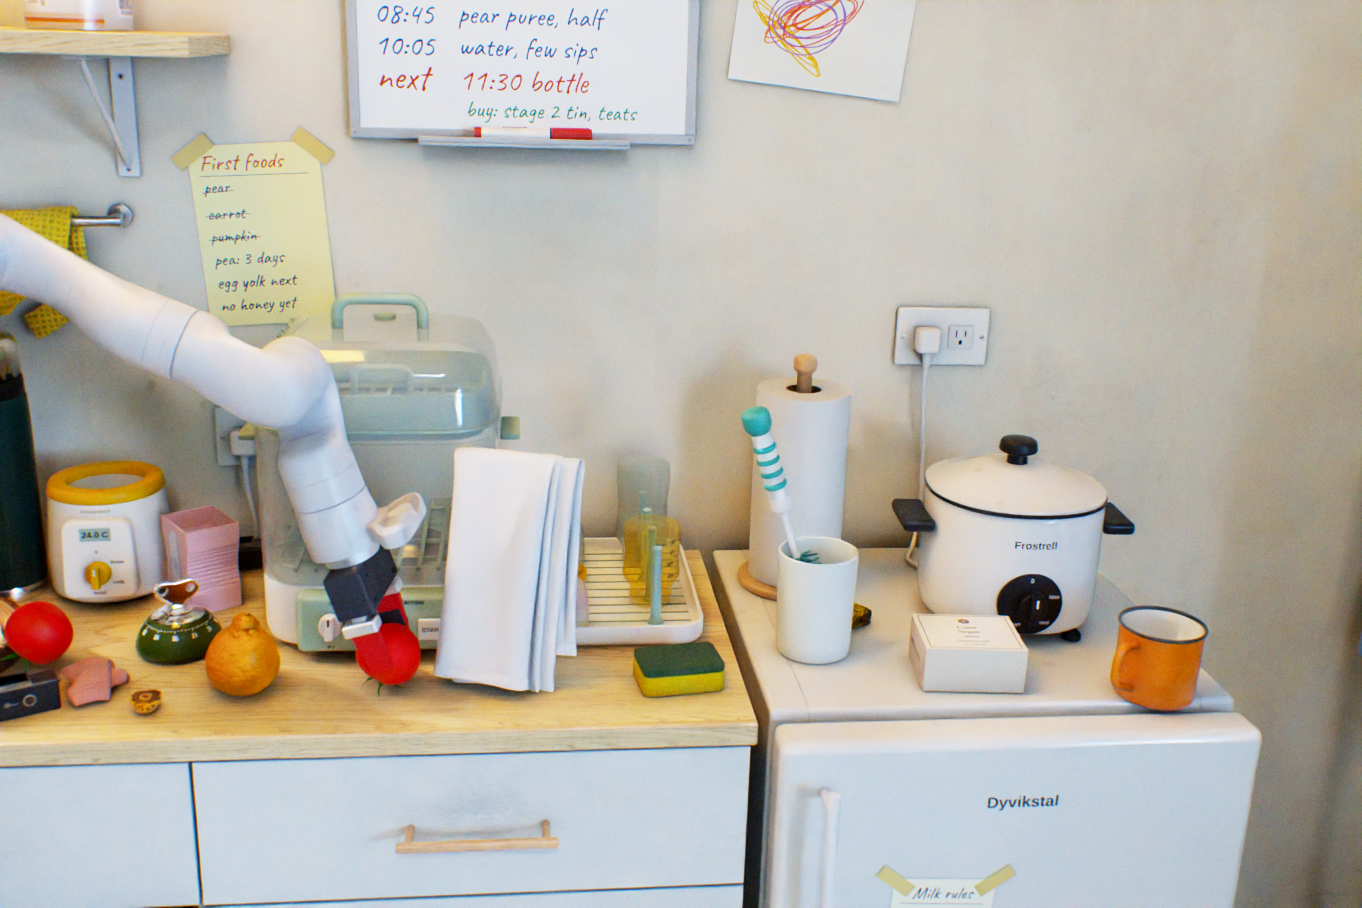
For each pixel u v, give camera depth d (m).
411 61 1.554
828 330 1.712
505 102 1.579
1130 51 1.654
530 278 1.651
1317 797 2.002
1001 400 1.766
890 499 1.788
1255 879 2.033
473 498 1.369
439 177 1.605
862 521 1.793
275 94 1.558
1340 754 1.985
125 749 1.258
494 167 1.609
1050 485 1.506
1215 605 1.889
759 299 1.691
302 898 1.328
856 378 1.735
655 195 1.639
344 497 1.278
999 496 1.488
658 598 1.506
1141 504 1.832
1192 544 1.858
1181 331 1.766
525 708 1.339
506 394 1.690
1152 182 1.704
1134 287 1.742
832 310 1.705
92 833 1.283
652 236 1.653
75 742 1.251
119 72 1.527
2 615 1.446
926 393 1.751
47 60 1.520
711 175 1.640
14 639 1.351
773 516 1.597
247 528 1.702
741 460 1.749
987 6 1.619
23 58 1.517
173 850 1.297
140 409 1.644
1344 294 1.777
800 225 1.670
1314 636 1.922
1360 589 1.908
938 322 1.717
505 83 1.572
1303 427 1.826
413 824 1.318
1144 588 1.869
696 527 1.769
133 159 1.555
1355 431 1.836
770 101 1.622
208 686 1.362
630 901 1.371
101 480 1.591
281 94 1.558
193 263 1.601
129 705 1.319
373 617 1.304
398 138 1.575
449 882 1.341
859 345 1.723
